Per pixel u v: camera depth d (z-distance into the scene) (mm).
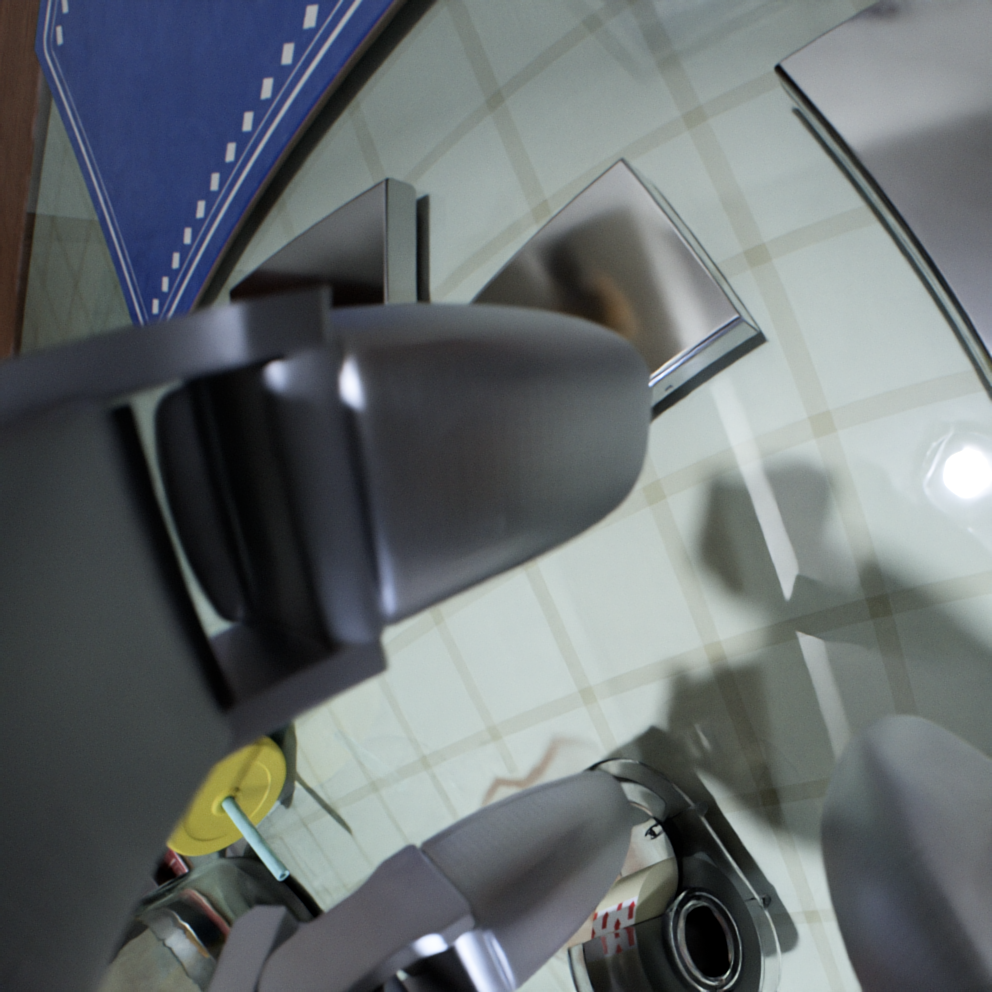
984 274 72
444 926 58
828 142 62
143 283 87
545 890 70
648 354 99
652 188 75
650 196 73
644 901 155
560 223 78
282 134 57
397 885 59
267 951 51
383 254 84
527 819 71
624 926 151
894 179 62
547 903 70
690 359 99
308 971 51
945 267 73
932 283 80
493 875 65
